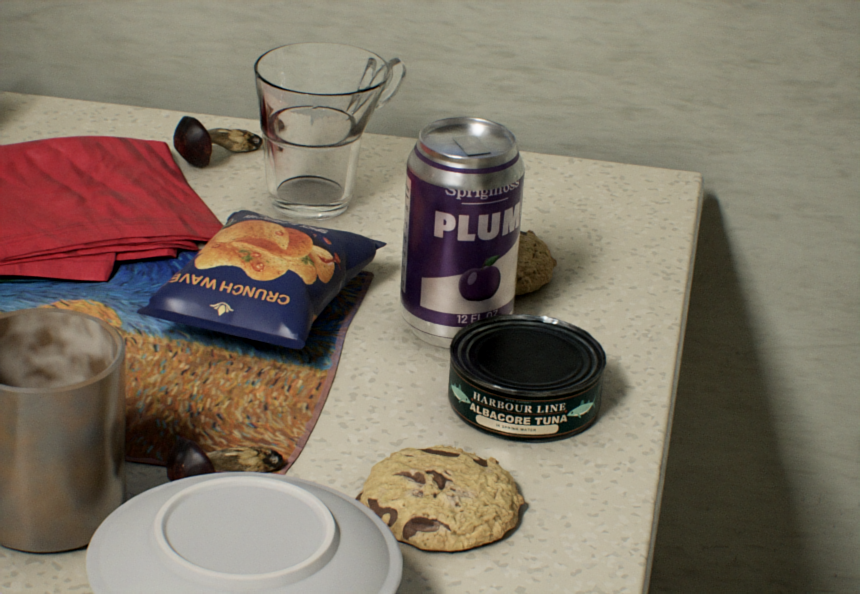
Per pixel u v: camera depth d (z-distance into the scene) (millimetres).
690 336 1606
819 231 1551
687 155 1541
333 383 1248
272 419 1210
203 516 1021
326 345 1283
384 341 1292
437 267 1258
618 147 1547
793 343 1595
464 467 1144
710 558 1692
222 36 1557
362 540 1023
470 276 1258
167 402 1219
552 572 1101
